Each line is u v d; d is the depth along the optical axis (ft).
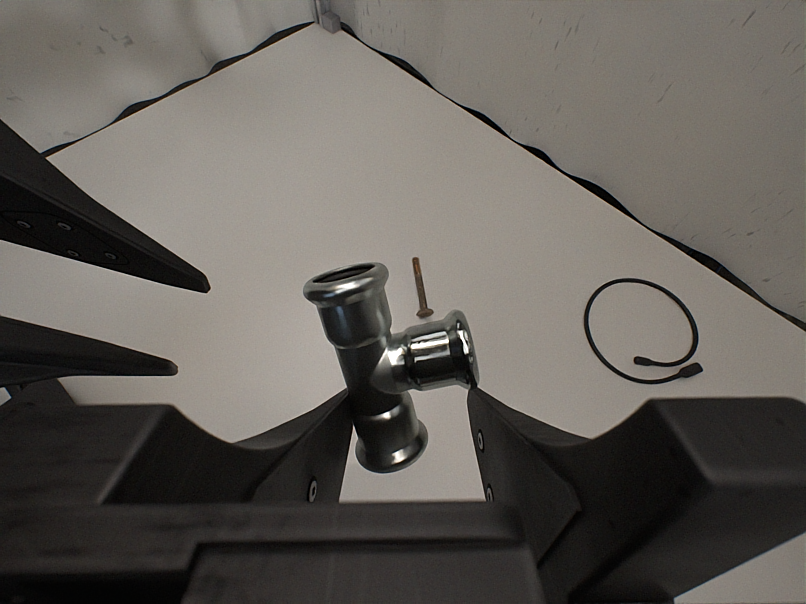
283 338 1.601
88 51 1.846
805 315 1.779
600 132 1.855
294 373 1.539
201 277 0.402
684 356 1.688
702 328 1.757
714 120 1.503
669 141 1.684
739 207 1.671
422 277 1.776
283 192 1.940
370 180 2.014
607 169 2.003
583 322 1.729
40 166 0.293
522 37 1.813
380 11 2.289
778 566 1.354
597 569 0.186
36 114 1.823
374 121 2.213
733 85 1.396
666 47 1.463
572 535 0.212
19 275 1.645
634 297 1.806
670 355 1.686
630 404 1.576
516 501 0.303
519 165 2.136
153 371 0.363
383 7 2.260
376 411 0.433
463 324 0.412
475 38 1.967
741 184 1.597
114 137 2.026
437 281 1.772
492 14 1.836
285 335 1.607
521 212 1.988
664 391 1.611
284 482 0.249
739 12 1.277
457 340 0.404
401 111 2.266
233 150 2.042
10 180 0.278
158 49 2.044
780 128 1.377
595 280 1.833
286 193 1.939
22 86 1.712
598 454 0.180
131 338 1.557
